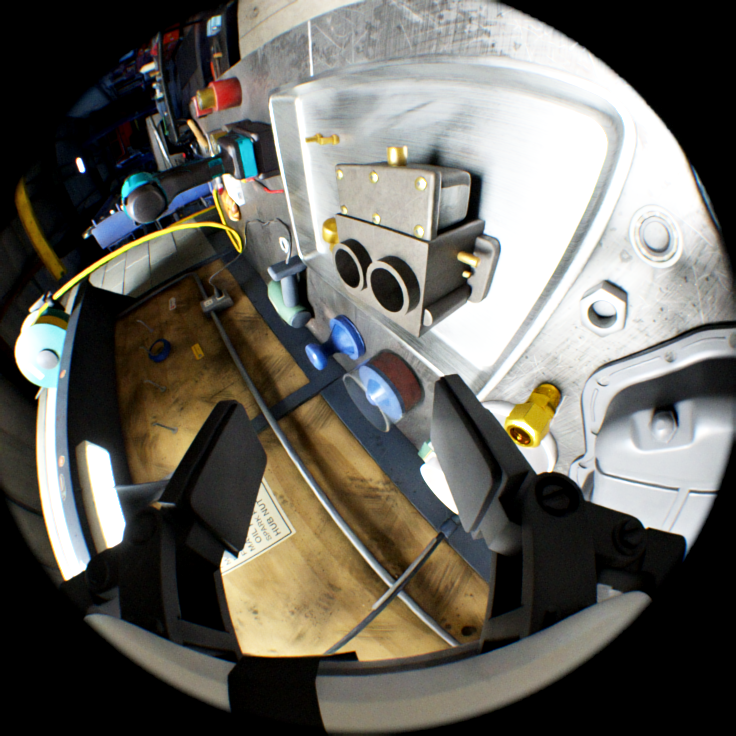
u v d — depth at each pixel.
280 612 0.356
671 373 0.086
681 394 0.070
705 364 0.058
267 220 0.545
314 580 0.404
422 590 0.387
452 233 0.143
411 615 0.355
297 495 0.512
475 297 0.195
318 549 0.444
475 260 0.153
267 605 0.363
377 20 0.086
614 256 0.099
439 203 0.128
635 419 0.097
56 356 0.541
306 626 0.340
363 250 0.184
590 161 0.078
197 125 0.595
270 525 0.470
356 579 0.407
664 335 0.088
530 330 0.143
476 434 0.051
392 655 0.296
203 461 0.050
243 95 0.287
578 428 0.179
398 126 0.159
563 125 0.076
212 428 0.059
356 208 0.170
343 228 0.192
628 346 0.115
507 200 0.136
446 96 0.114
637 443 0.091
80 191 5.312
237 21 0.776
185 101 3.232
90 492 0.298
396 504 0.500
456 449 0.060
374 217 0.158
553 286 0.140
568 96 0.057
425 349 0.274
